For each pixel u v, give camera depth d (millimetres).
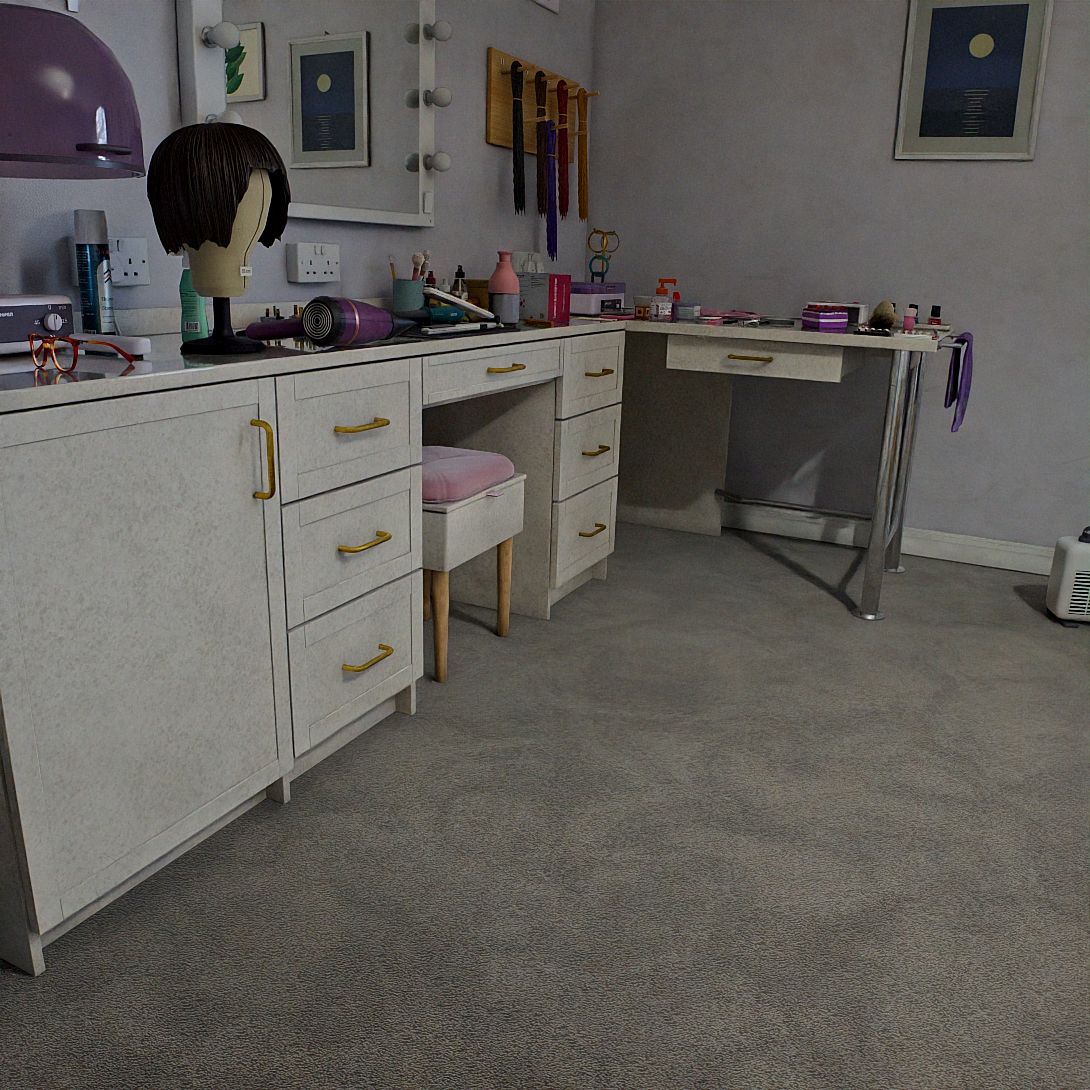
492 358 2022
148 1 1667
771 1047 1150
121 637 1249
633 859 1520
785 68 3022
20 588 1102
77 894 1237
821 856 1539
